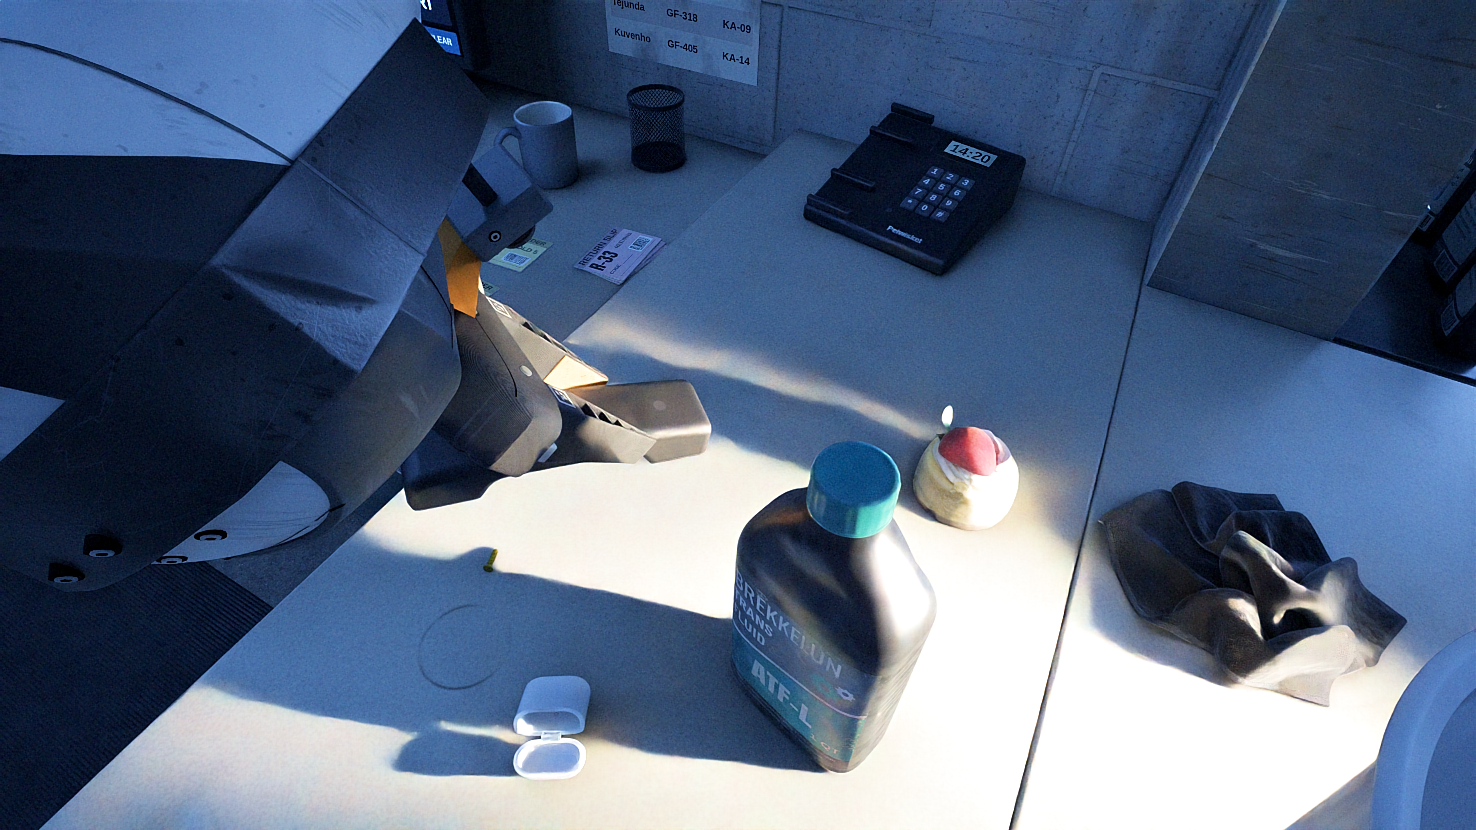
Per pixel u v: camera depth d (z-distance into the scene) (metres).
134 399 0.095
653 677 0.492
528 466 0.318
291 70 0.120
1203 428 0.670
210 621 1.536
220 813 0.423
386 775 0.442
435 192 0.140
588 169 1.085
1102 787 0.449
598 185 1.052
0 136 0.089
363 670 0.488
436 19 1.019
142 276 0.092
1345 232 0.702
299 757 0.447
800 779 0.449
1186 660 0.510
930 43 0.922
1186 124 0.842
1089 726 0.476
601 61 1.174
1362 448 0.658
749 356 0.721
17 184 0.087
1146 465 0.636
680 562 0.555
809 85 1.034
